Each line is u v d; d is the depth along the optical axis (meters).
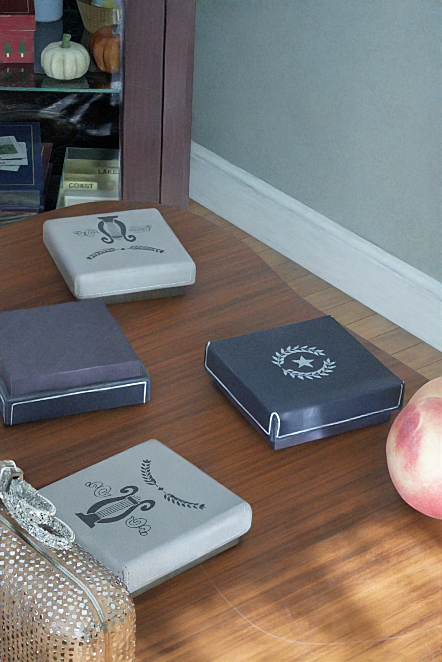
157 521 0.962
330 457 1.078
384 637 0.928
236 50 2.941
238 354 1.123
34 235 1.330
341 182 2.813
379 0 2.608
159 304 1.242
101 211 1.373
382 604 0.952
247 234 3.046
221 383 1.124
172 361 1.173
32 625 0.763
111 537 0.947
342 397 1.083
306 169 2.879
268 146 2.947
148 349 1.185
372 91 2.683
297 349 1.132
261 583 0.964
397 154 2.679
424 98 2.590
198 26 3.011
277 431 1.067
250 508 0.982
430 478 0.980
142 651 0.909
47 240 1.282
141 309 1.235
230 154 3.046
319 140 2.828
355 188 2.788
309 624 0.934
